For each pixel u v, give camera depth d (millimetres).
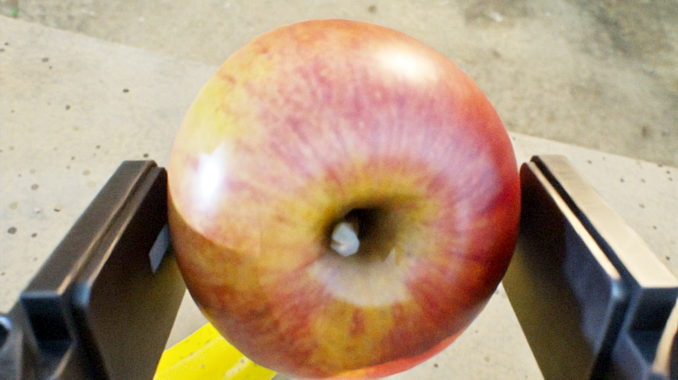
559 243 82
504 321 249
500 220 83
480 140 80
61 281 65
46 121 263
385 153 74
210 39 1383
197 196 77
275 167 72
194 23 1401
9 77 273
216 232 76
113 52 295
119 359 75
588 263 72
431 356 90
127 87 283
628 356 66
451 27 1563
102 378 72
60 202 243
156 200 92
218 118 77
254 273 75
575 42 1622
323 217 76
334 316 78
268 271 75
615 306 66
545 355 88
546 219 87
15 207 238
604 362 71
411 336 82
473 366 236
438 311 82
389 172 75
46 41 291
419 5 1592
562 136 1418
